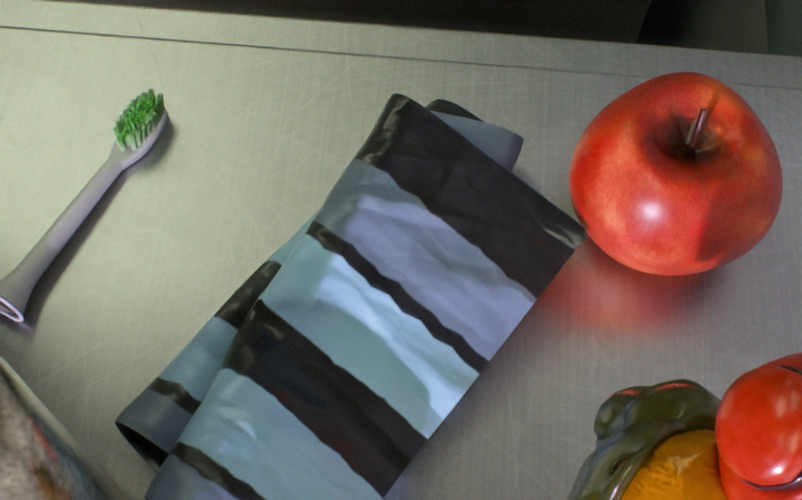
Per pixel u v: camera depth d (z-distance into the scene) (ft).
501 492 1.195
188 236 1.330
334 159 1.379
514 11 2.874
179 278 1.305
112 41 1.457
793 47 2.076
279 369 1.164
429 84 1.430
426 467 1.207
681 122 1.200
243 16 1.493
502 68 1.442
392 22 2.964
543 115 1.410
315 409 1.154
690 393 0.735
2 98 1.416
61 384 1.246
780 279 1.310
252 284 1.257
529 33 2.952
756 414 0.610
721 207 1.151
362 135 1.395
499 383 1.250
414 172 1.250
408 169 1.251
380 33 1.482
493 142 1.306
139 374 1.252
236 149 1.385
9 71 1.435
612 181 1.179
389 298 1.210
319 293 1.208
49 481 0.758
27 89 1.423
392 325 1.206
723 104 1.189
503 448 1.217
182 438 1.113
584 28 2.923
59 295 1.295
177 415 1.171
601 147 1.193
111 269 1.310
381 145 1.263
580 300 1.296
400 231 1.226
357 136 1.395
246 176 1.368
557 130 1.401
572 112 1.413
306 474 1.101
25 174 1.367
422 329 1.207
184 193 1.356
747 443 0.611
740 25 2.694
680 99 1.194
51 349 1.265
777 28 2.183
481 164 1.267
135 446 1.187
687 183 1.145
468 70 1.441
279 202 1.352
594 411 1.236
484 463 1.209
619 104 1.212
